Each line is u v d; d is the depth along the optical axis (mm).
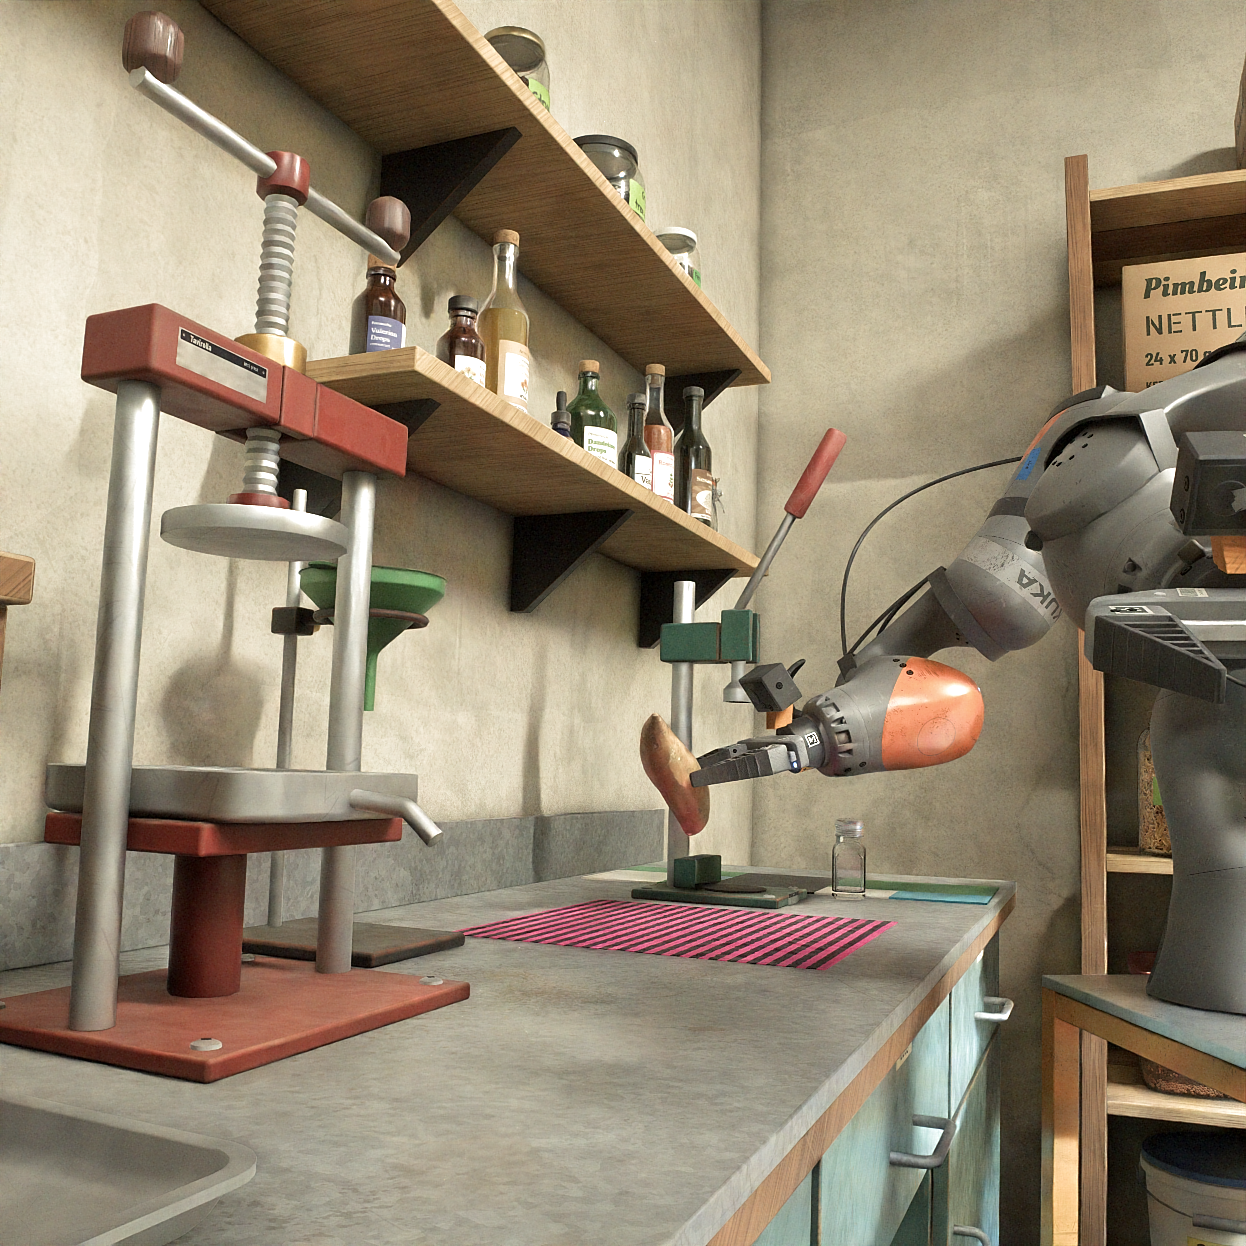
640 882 1591
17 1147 423
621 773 1869
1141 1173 1966
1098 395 1323
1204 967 1380
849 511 2527
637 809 1929
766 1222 491
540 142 1234
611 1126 506
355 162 1232
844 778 2462
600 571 1808
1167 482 697
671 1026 709
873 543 2497
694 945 1032
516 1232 386
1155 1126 2146
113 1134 412
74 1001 595
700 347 1832
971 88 2529
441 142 1239
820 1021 734
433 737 1356
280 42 1065
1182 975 1401
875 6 2643
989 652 1335
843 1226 728
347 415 778
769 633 2566
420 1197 415
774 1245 581
